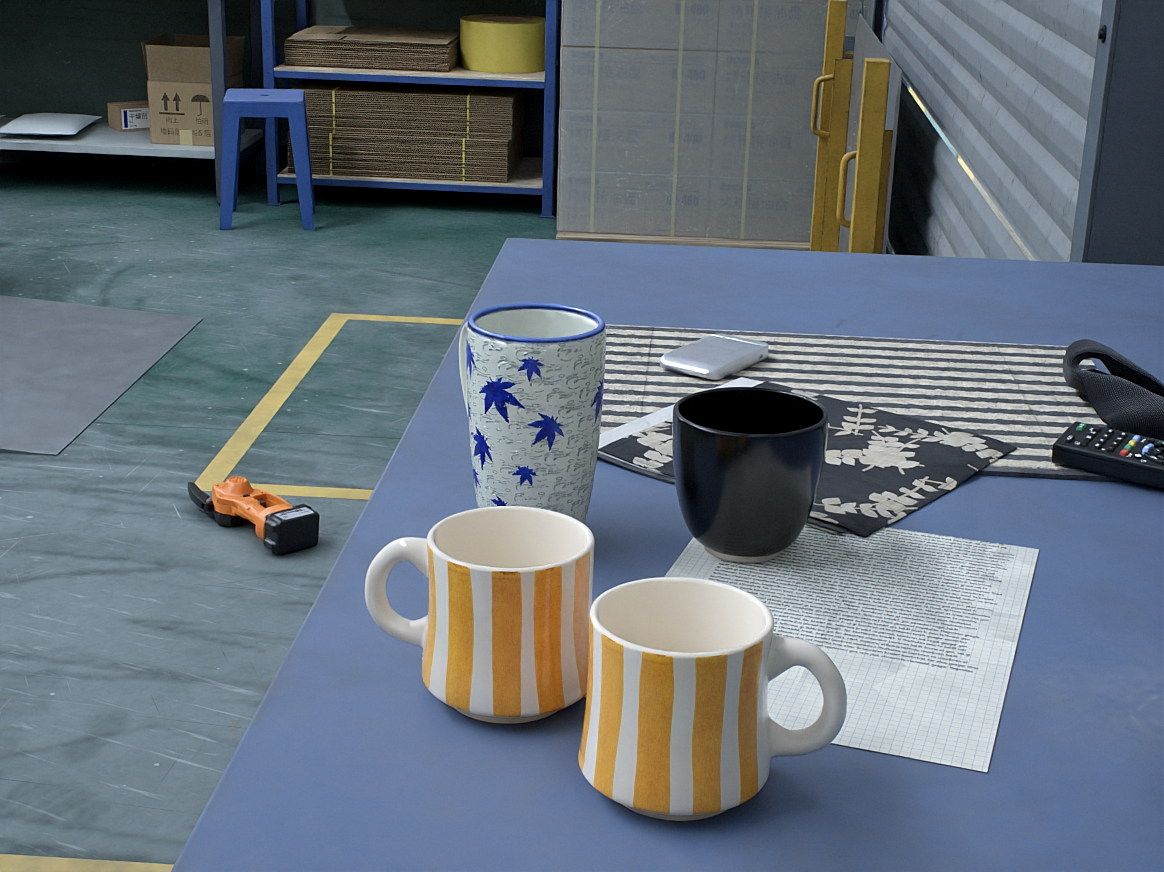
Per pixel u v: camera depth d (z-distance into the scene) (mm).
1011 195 2795
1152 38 1989
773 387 1395
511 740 864
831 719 797
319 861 760
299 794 811
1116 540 1134
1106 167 2040
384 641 964
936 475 1224
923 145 3869
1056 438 1309
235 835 777
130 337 4927
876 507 1165
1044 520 1163
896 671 945
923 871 766
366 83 6794
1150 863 778
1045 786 837
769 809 810
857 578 1062
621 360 1469
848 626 997
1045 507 1186
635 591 831
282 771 830
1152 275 1827
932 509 1176
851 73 4776
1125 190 2047
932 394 1404
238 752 846
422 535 1108
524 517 917
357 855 765
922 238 3857
